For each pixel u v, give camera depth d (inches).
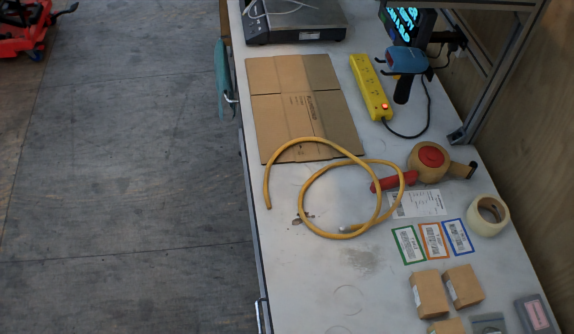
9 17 102.85
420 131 49.31
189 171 87.43
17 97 97.82
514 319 35.91
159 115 96.32
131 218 79.98
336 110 50.08
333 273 38.16
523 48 37.48
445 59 58.85
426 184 44.72
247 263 76.06
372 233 40.85
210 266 75.25
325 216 41.73
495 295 37.34
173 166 87.95
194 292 72.11
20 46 99.98
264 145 46.28
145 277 73.06
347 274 38.16
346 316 35.77
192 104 98.92
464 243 40.54
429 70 38.13
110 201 81.91
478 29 49.93
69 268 72.76
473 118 45.69
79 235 76.92
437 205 43.14
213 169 88.09
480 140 52.48
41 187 82.67
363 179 44.66
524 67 42.48
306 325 35.13
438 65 61.05
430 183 44.50
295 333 34.67
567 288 38.25
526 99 42.82
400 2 31.81
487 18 47.75
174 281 73.05
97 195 82.52
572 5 34.45
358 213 42.13
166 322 68.51
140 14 120.28
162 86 102.10
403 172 43.34
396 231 41.04
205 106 98.74
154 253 75.98
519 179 45.30
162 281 72.87
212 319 69.45
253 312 70.66
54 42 111.32
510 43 37.76
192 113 97.20
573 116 36.27
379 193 41.13
